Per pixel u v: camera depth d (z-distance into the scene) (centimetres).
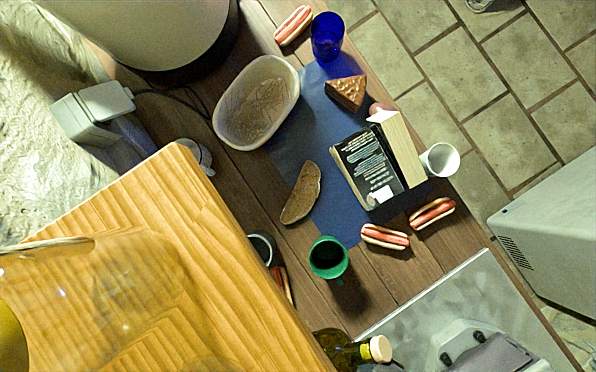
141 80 70.5
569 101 157.5
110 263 21.4
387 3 159.4
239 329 21.2
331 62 70.6
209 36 58.6
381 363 31.6
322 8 71.1
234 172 69.7
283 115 62.0
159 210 21.5
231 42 67.1
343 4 159.4
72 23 45.9
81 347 21.1
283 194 69.5
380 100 70.3
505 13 159.2
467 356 60.5
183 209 21.5
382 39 158.5
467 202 155.6
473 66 158.1
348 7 159.3
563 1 159.3
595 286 107.7
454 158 60.3
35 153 35.0
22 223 28.2
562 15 159.0
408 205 69.3
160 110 70.3
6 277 21.3
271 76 68.5
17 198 29.4
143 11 44.4
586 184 123.2
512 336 66.7
